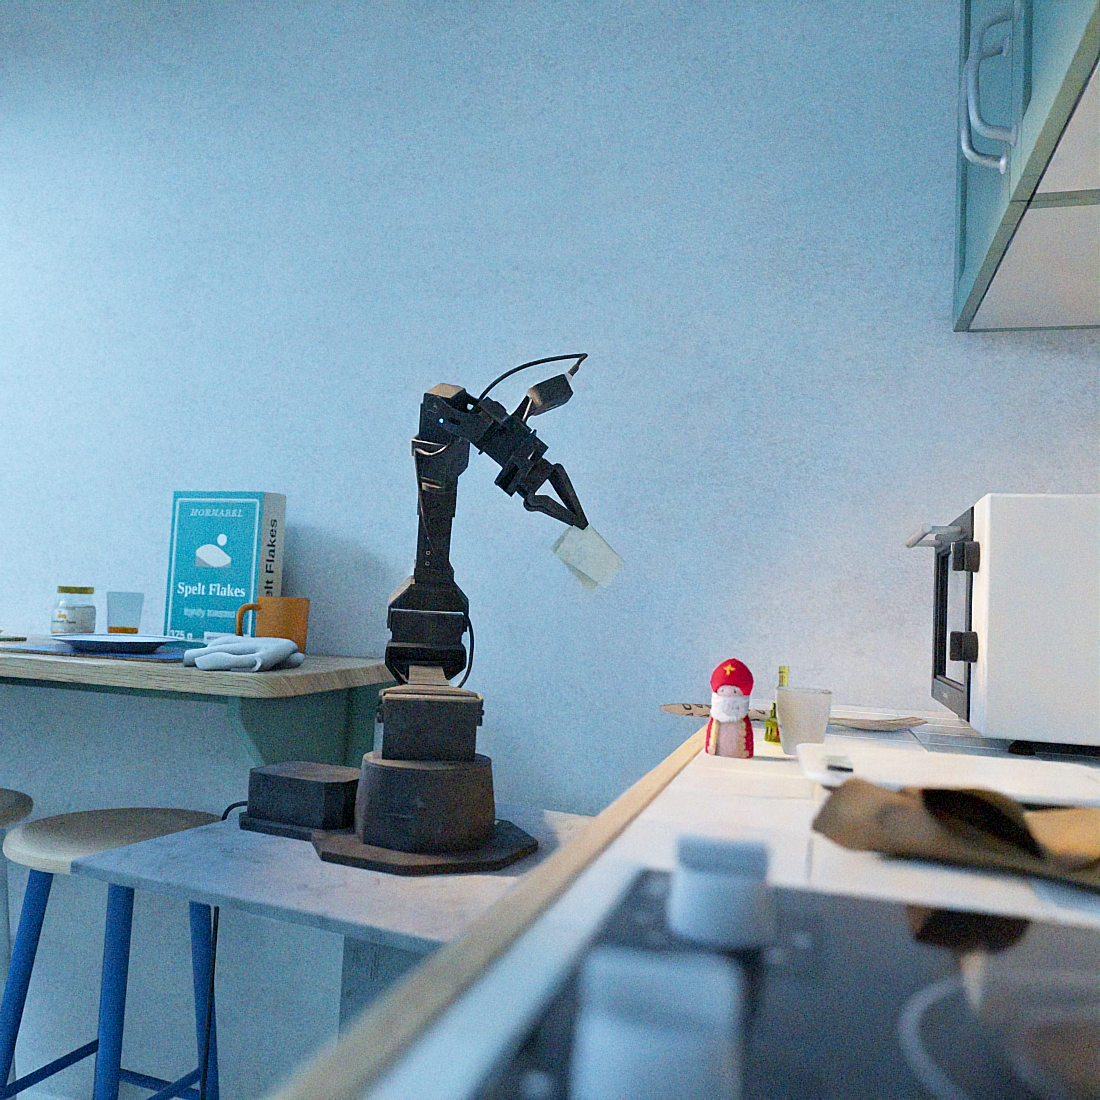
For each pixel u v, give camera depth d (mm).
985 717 907
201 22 1811
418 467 1074
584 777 1489
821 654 1403
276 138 1743
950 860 475
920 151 1419
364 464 1640
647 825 530
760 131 1490
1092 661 885
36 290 1874
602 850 473
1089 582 891
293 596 1659
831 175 1453
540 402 1065
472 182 1624
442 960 312
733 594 1446
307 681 1258
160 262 1795
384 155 1676
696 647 1455
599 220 1554
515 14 1626
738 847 337
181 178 1796
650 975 213
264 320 1720
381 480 1628
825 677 1399
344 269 1681
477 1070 232
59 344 1847
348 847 841
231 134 1772
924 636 1365
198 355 1754
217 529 1587
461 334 1607
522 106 1608
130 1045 1681
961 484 1367
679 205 1517
